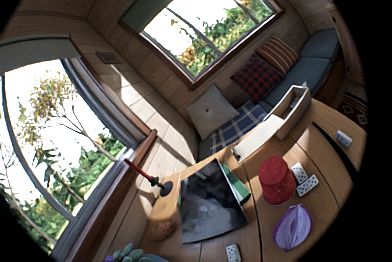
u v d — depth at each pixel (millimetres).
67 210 152
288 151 157
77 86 556
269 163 114
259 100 758
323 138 77
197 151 996
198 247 112
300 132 151
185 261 80
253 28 771
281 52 600
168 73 1100
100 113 614
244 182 205
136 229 231
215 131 1019
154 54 1041
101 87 575
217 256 68
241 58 891
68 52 430
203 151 921
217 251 81
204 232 137
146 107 854
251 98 803
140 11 819
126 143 643
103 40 990
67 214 130
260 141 218
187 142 971
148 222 277
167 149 715
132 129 642
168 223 214
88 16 881
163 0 738
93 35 869
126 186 344
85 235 87
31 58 160
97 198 276
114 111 617
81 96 560
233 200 170
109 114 629
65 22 513
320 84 268
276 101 592
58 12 378
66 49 421
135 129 636
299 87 177
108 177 389
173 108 1233
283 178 78
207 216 175
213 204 197
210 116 984
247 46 823
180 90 1149
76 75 545
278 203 91
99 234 127
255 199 144
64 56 385
